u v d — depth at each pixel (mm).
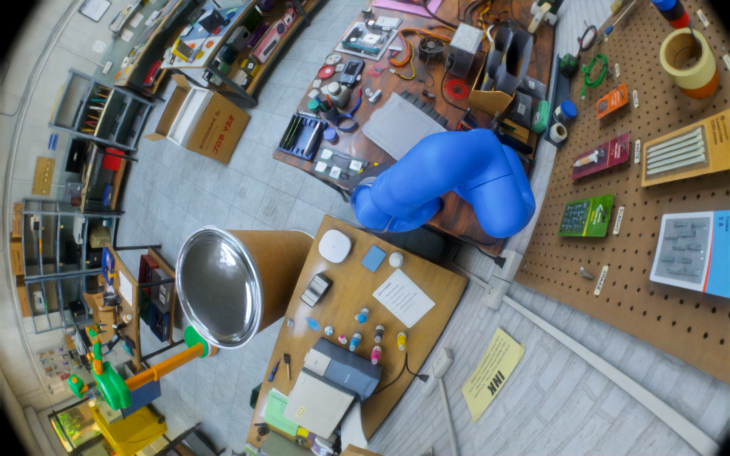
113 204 2010
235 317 886
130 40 1256
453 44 576
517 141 621
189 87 1423
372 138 732
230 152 1848
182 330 2015
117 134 1716
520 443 234
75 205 1367
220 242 895
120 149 2066
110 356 1681
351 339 900
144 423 1775
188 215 1967
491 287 627
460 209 729
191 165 1966
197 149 1474
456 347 722
